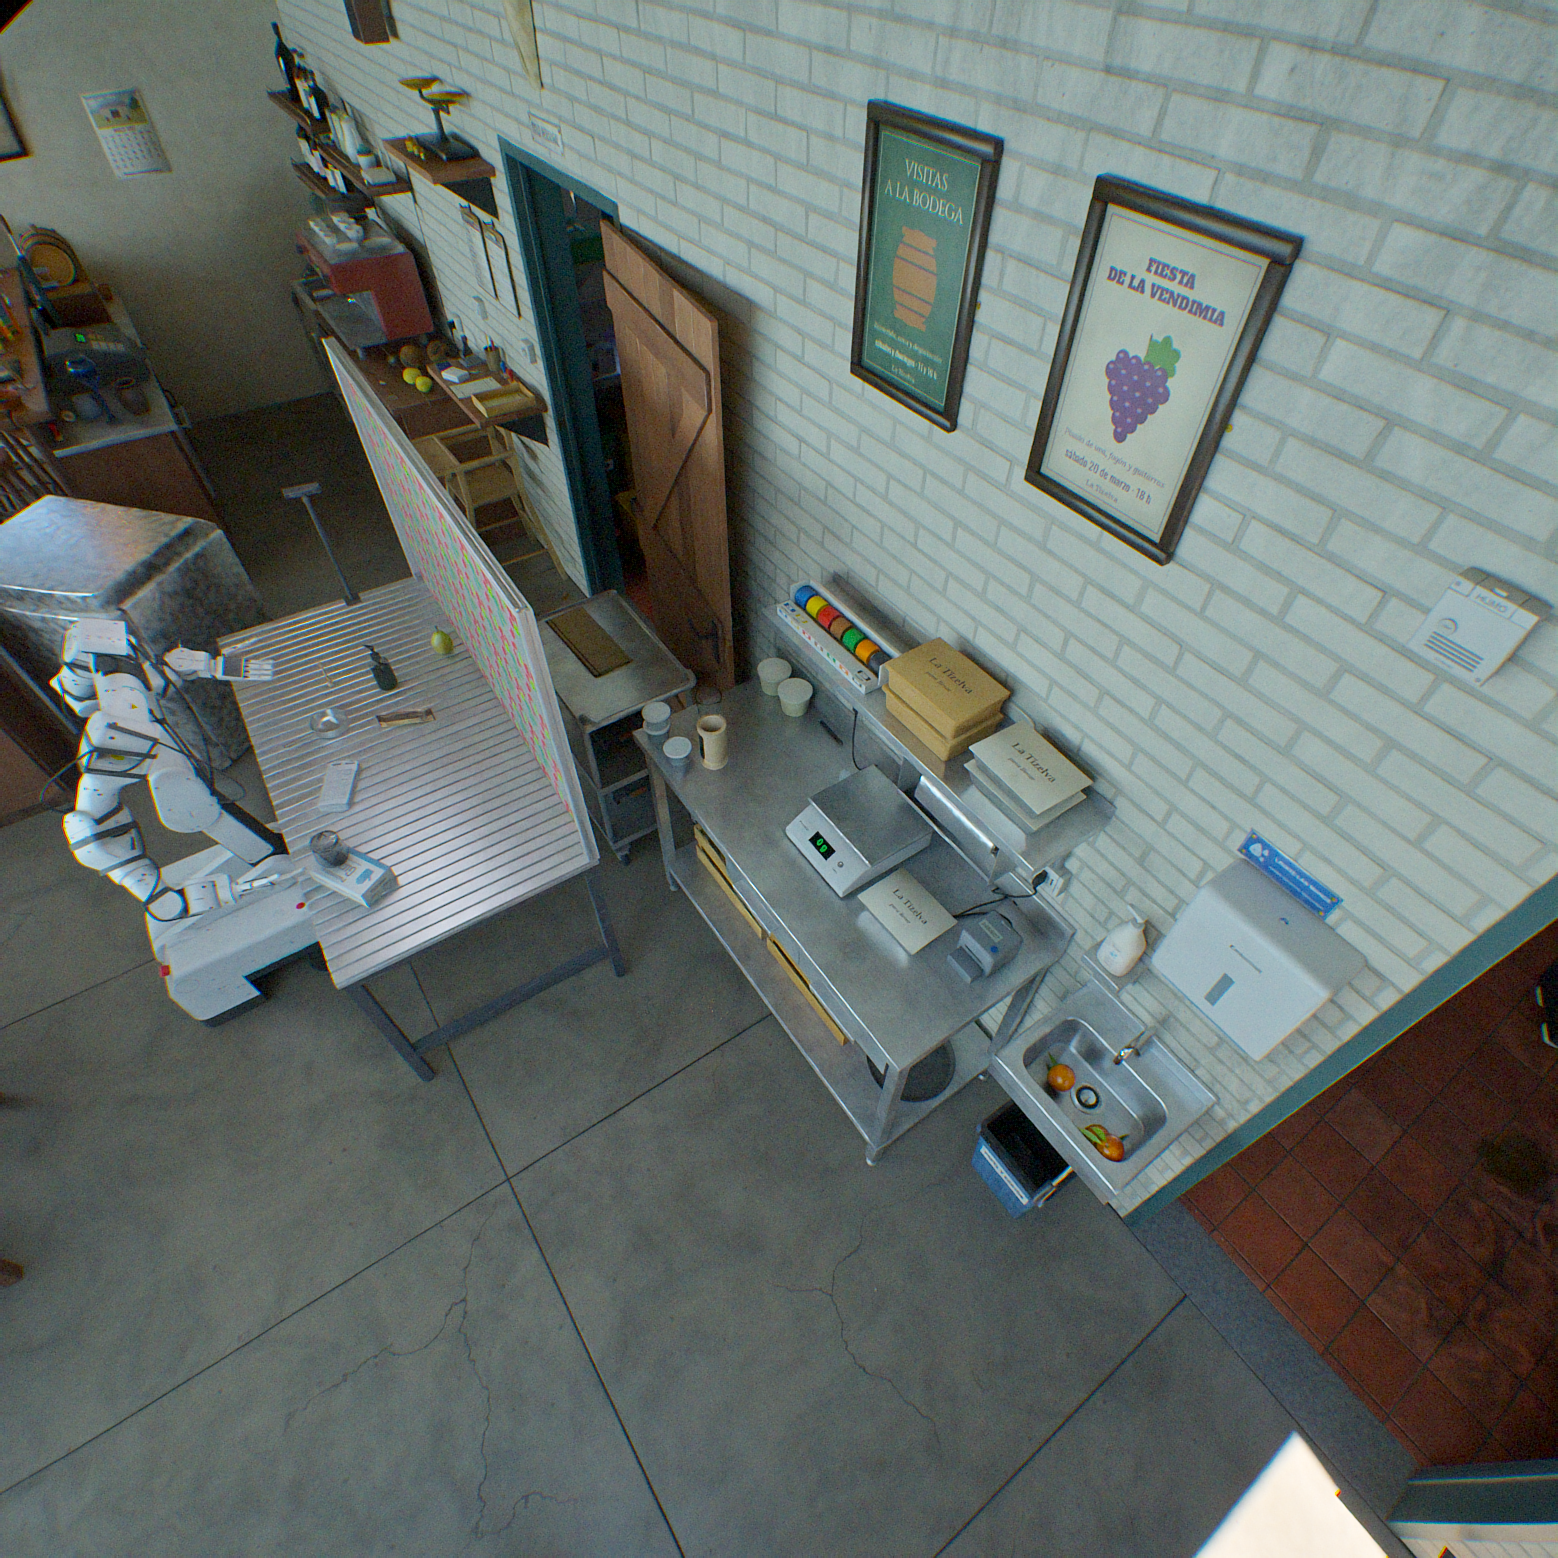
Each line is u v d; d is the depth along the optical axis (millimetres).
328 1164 2671
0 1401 2223
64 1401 2236
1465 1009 3187
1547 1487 1794
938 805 2306
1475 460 1044
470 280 3966
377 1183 2640
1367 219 1027
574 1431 2251
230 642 3170
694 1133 2786
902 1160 2755
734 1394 2320
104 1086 2800
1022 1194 2472
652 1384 2328
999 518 1782
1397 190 990
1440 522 1106
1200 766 1623
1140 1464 2249
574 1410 2281
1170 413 1343
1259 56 1045
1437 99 923
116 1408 2234
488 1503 2145
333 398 6093
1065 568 1688
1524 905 1224
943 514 1923
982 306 1570
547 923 3288
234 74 4813
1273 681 1411
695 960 3208
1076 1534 2149
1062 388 1492
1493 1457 2279
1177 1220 2661
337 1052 2913
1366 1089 2966
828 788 2457
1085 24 1199
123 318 4736
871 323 1823
